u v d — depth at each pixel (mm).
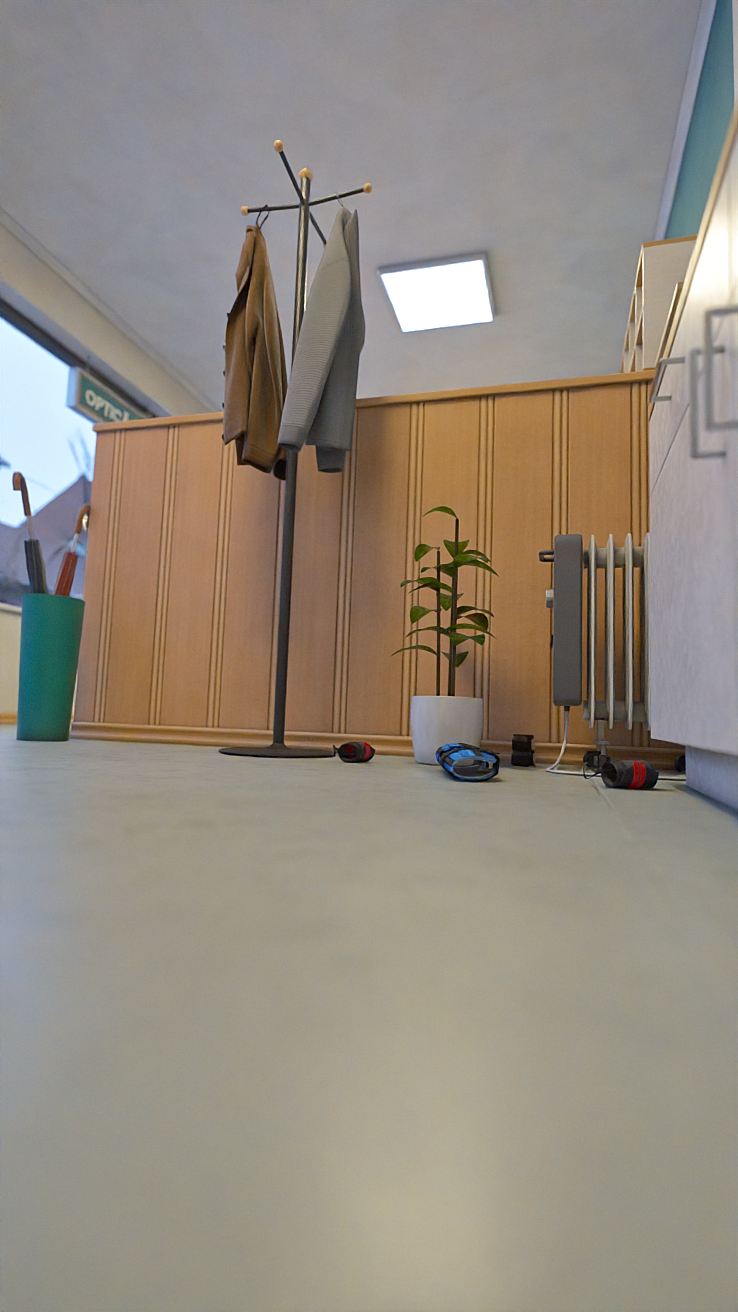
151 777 1138
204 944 342
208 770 1304
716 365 822
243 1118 197
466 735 1648
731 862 597
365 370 4887
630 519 1893
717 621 805
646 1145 191
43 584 2122
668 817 873
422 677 2005
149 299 4127
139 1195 165
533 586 1945
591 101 2706
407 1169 178
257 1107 203
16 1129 189
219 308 4194
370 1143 188
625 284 3826
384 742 2008
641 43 2468
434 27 2437
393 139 2918
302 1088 214
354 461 2137
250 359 1959
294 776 1245
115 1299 136
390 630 2047
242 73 2640
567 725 1716
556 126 2825
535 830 732
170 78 2672
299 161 3052
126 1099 205
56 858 519
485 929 382
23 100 2793
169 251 3686
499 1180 175
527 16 2388
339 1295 139
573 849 631
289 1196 166
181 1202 163
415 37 2476
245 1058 231
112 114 2844
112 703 2283
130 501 2349
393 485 2093
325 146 2966
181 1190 167
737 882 520
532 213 3315
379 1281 142
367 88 2684
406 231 3469
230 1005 272
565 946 358
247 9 2398
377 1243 153
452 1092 215
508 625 1953
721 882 519
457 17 2400
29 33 2512
